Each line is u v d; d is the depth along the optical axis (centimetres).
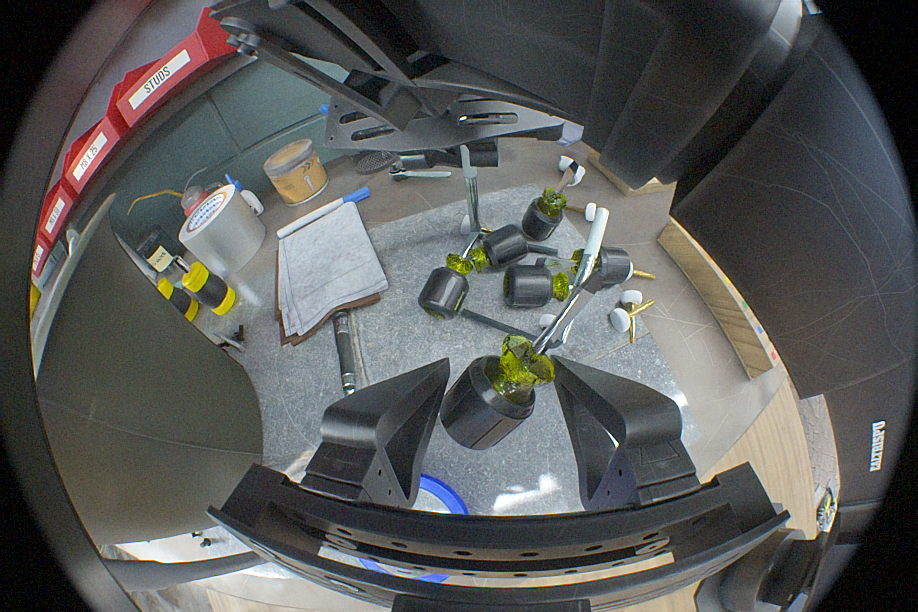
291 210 41.4
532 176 38.1
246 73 27.4
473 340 25.8
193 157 33.9
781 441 18.6
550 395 22.4
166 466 9.7
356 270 29.6
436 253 31.8
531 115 11.5
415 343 26.3
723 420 17.8
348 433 7.1
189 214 33.5
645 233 30.6
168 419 11.0
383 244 33.6
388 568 14.7
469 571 5.4
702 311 24.1
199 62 13.6
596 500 7.1
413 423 11.2
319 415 23.4
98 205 24.2
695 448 17.4
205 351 18.4
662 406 6.0
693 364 21.4
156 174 30.9
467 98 13.5
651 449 5.6
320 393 24.6
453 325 26.9
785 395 21.7
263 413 23.8
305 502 5.4
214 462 14.5
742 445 21.0
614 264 23.8
